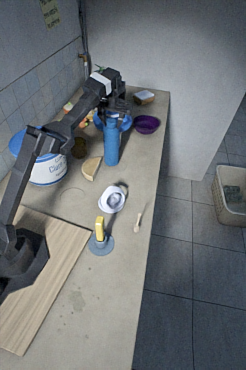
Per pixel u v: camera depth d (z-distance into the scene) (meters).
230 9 1.157
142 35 1.301
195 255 1.636
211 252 1.662
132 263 0.663
